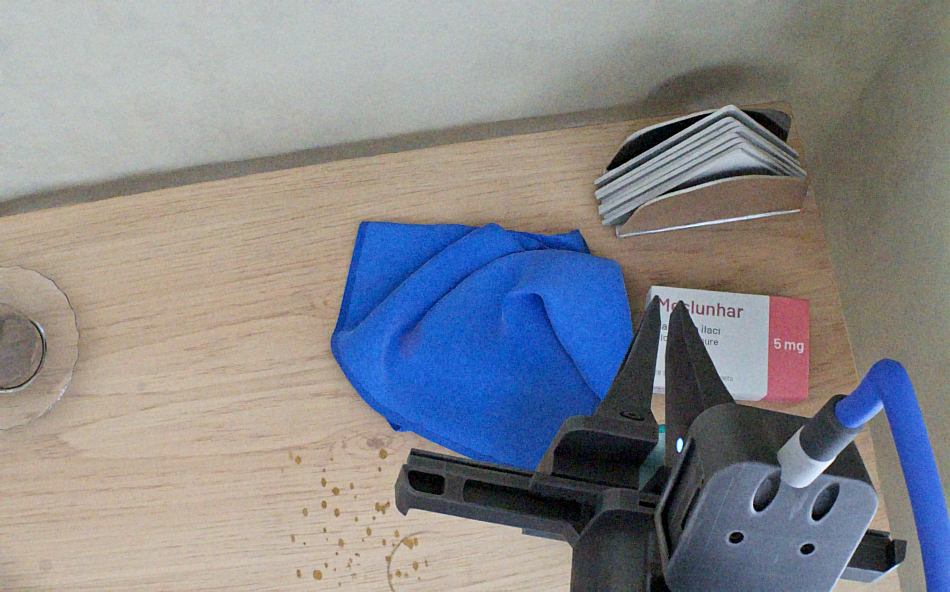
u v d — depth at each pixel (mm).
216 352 738
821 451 252
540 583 699
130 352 738
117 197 767
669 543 291
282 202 765
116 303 747
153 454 720
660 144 714
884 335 871
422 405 720
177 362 736
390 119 770
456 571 701
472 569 701
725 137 668
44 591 695
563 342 719
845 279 941
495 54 701
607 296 725
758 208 744
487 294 729
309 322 743
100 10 572
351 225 761
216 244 758
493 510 353
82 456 719
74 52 608
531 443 721
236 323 743
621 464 362
